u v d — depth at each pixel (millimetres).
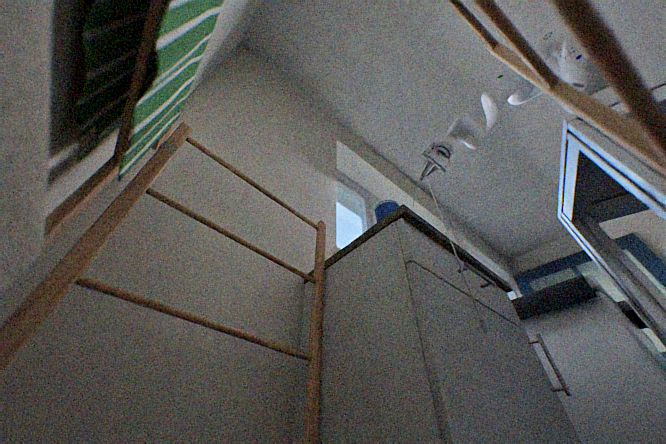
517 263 3404
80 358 534
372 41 1789
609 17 1686
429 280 654
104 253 652
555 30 888
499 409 548
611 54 198
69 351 530
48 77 213
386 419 514
